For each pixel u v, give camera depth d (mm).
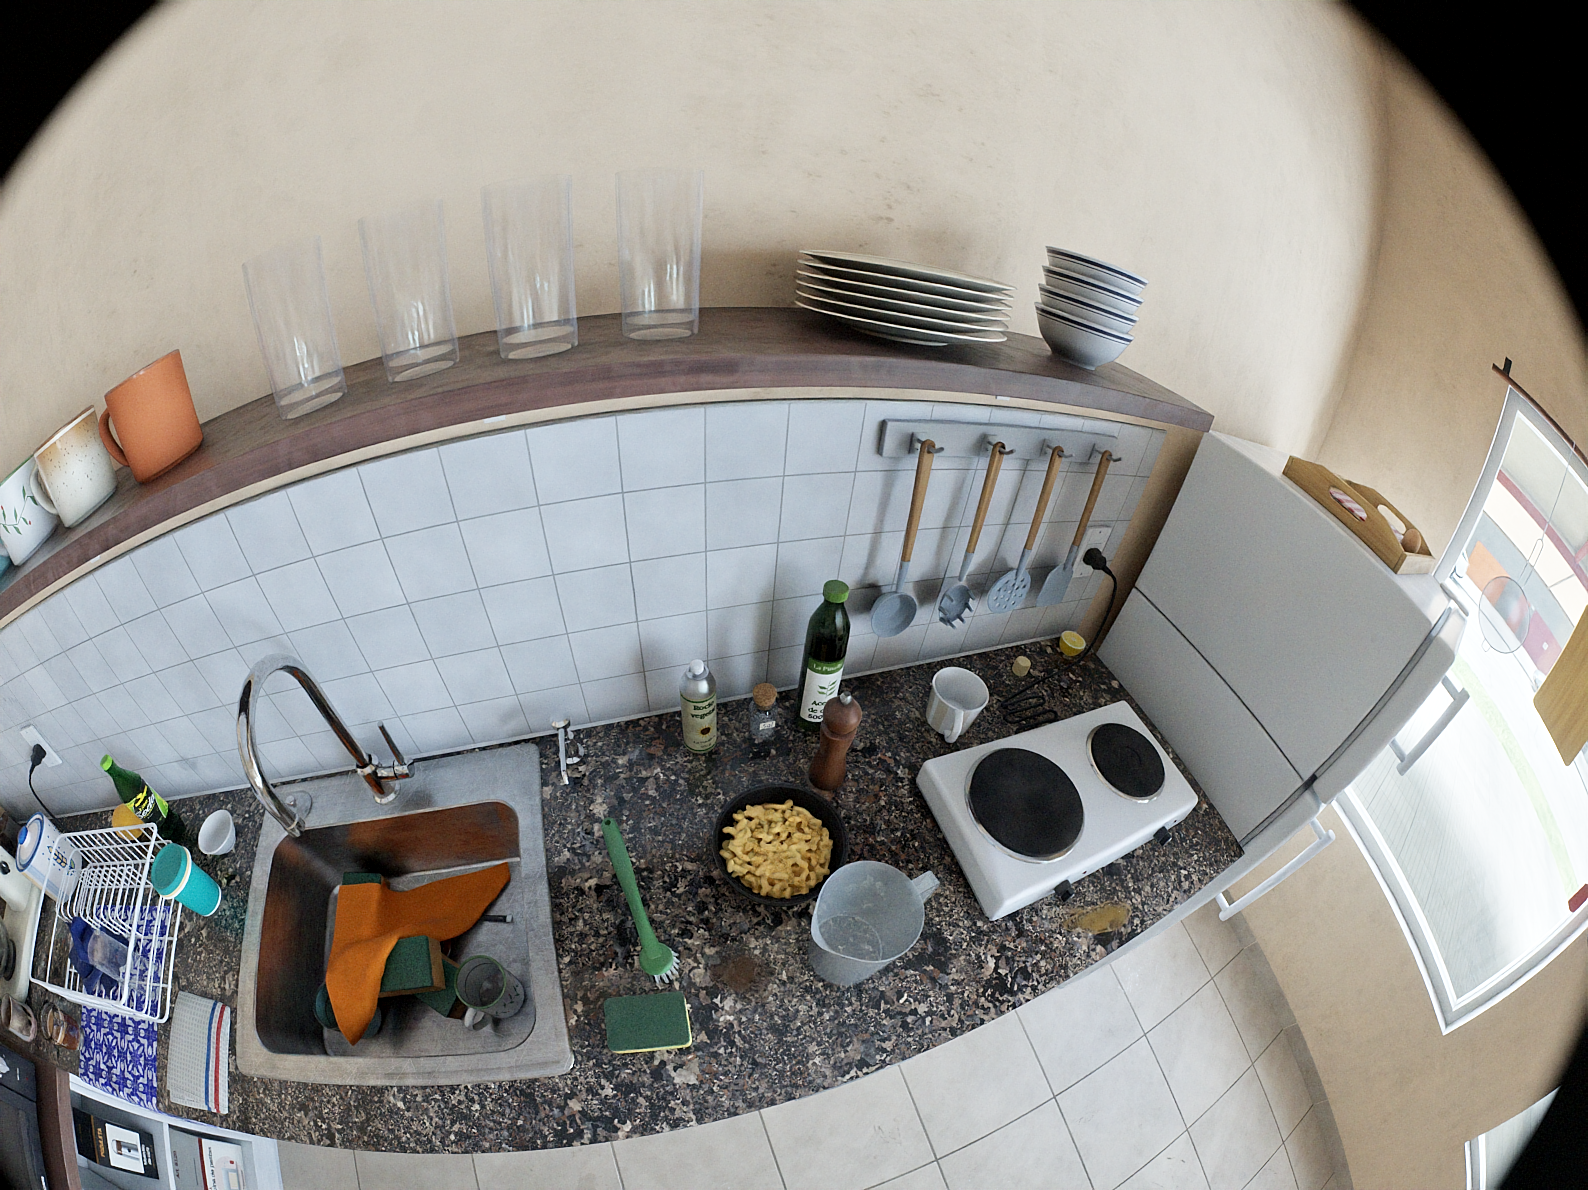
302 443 261
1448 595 468
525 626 701
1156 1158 911
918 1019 574
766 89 322
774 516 695
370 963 609
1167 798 722
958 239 478
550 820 748
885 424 629
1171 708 913
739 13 249
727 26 259
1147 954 1406
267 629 553
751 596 782
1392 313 492
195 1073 352
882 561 804
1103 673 1021
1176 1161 884
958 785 740
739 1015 578
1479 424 348
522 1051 519
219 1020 427
